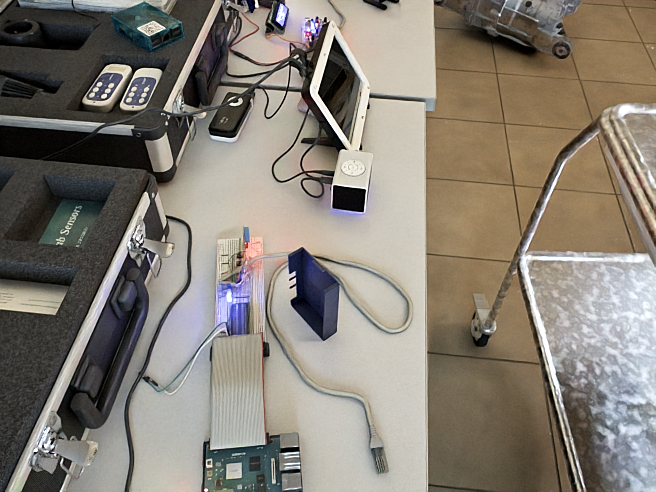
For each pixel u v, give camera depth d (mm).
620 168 782
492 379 1404
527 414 1346
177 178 777
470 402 1363
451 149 1972
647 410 956
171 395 571
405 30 1046
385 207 749
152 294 651
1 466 416
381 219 735
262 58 975
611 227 1747
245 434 516
